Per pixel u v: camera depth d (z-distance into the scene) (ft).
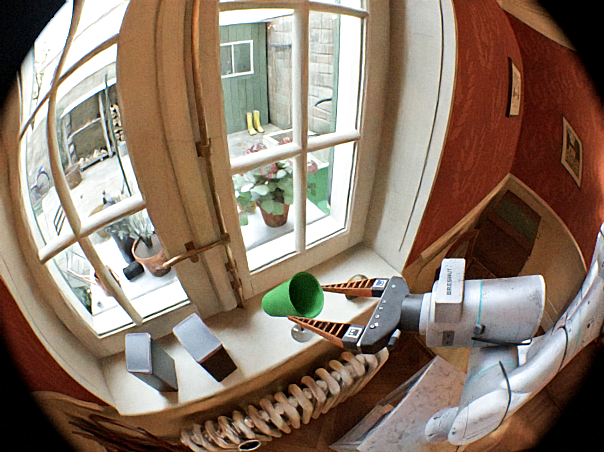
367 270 3.120
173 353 2.190
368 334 1.047
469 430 0.449
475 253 4.568
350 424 3.849
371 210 3.132
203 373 2.069
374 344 1.002
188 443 1.745
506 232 3.732
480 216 4.623
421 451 1.394
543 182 4.150
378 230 3.150
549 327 4.027
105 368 1.789
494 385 0.546
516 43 2.345
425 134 2.062
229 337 2.415
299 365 2.929
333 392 2.559
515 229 3.778
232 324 2.536
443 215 2.897
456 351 3.524
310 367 3.254
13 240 0.409
